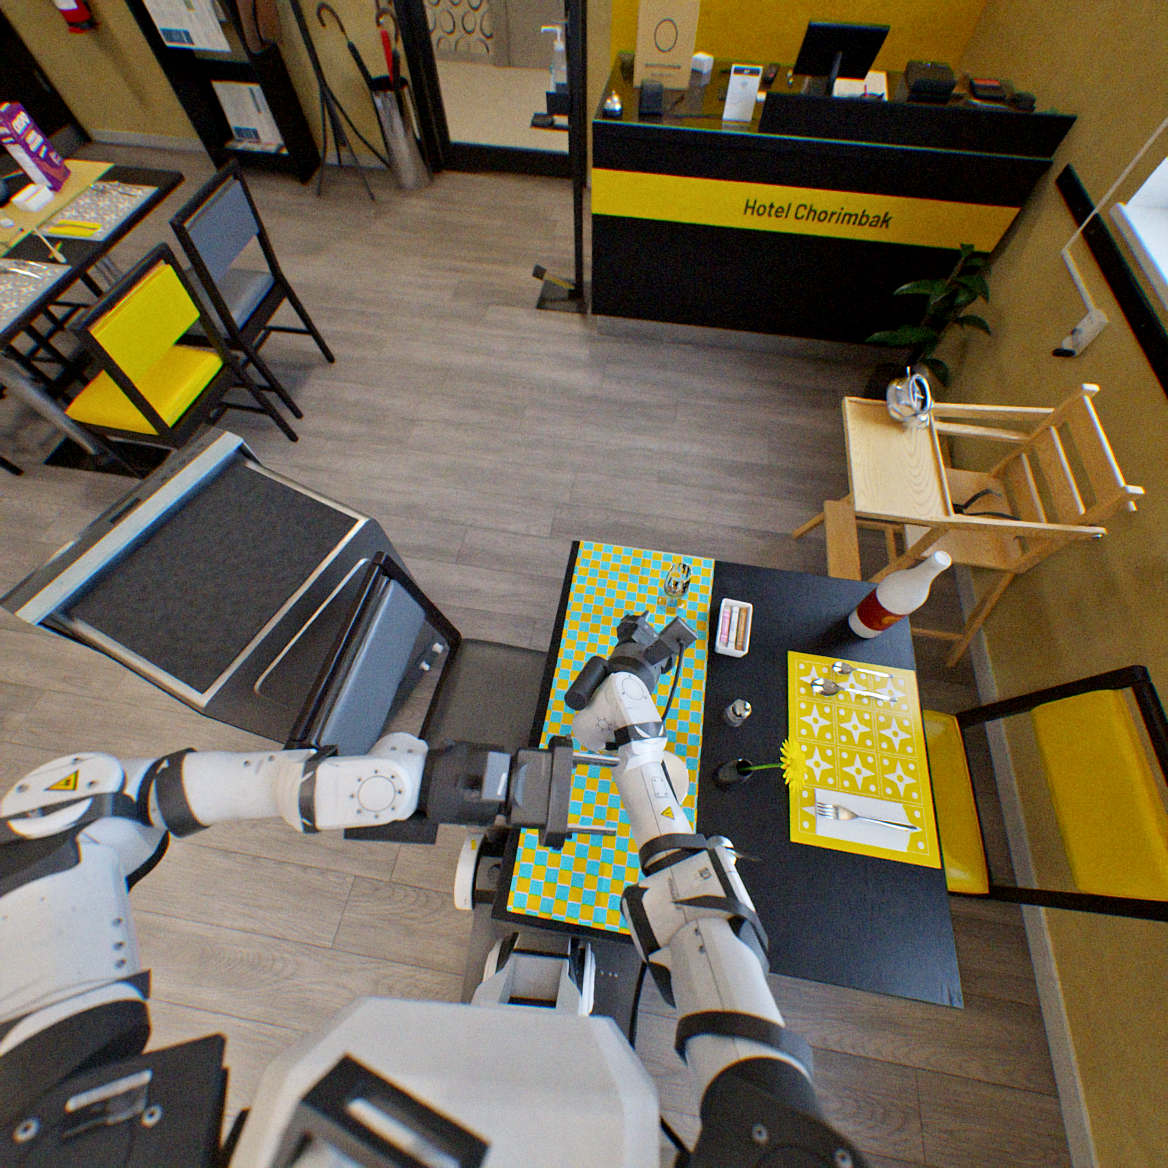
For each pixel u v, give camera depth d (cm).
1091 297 161.8
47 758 169.5
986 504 153.7
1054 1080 134.1
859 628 109.8
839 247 216.7
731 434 241.4
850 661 108.5
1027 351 186.6
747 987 43.3
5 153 326.4
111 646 106.4
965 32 260.1
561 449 235.9
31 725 174.5
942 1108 131.3
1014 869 156.7
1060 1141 128.7
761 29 270.6
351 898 151.7
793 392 255.3
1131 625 133.5
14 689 180.3
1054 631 156.9
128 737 172.9
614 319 266.3
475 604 197.9
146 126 358.6
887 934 86.1
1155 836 88.8
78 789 43.1
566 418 245.2
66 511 216.6
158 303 163.3
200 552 116.7
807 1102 34.8
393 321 278.2
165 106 346.0
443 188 345.0
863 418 144.3
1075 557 153.4
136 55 323.9
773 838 92.8
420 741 58.0
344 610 126.9
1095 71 174.1
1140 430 139.0
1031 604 167.4
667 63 198.1
